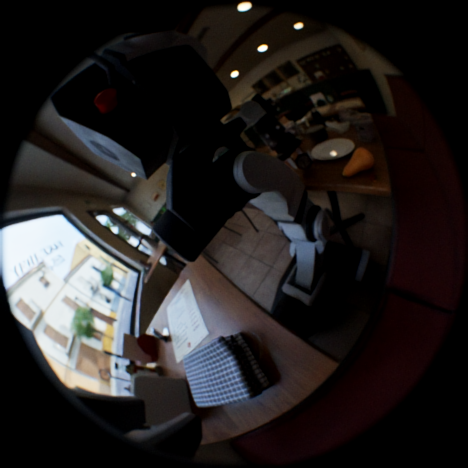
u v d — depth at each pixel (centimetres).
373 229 67.0
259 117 29.8
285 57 129.8
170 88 9.1
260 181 23.3
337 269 64.3
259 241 151.1
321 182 34.7
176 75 8.1
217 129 18.7
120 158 15.2
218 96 13.9
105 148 11.8
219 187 22.6
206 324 34.1
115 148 11.1
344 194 101.1
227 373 15.8
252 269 134.4
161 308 59.1
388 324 17.0
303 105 178.0
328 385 18.6
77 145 62.9
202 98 12.6
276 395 12.0
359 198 86.4
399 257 23.7
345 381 15.2
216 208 22.6
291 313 55.1
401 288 18.9
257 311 27.2
